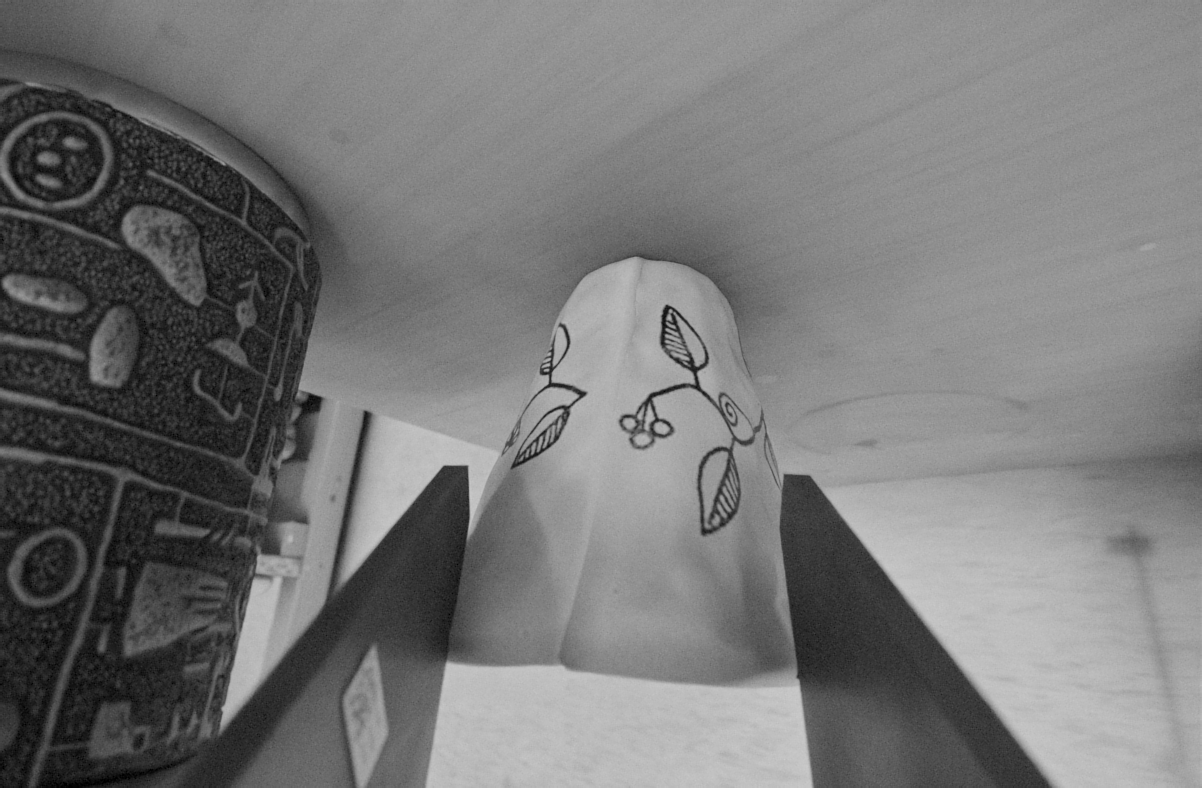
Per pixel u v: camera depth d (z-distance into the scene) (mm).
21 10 94
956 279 144
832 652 83
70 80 101
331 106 108
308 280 130
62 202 91
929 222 126
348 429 716
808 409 230
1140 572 265
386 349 204
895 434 249
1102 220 122
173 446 96
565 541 101
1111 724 257
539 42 93
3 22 96
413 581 84
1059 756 264
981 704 55
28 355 85
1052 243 130
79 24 96
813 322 168
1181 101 95
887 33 88
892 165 112
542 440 123
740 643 95
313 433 861
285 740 52
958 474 298
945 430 241
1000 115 100
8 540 79
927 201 120
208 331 103
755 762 344
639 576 96
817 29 88
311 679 57
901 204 121
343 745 64
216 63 101
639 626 89
